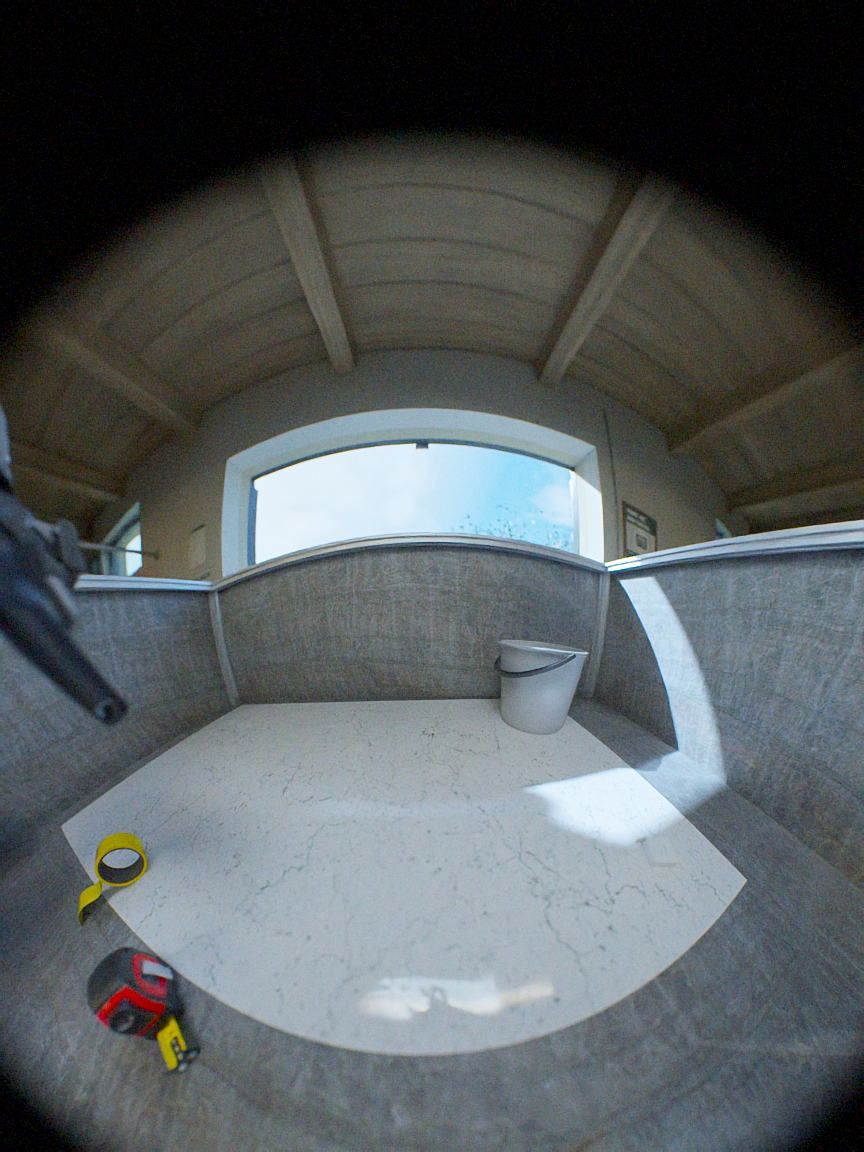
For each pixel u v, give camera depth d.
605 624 0.682
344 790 0.343
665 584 0.365
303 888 0.165
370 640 0.724
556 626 0.726
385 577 0.635
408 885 0.193
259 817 0.248
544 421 0.485
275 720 0.603
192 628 0.479
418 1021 0.058
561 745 0.475
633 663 0.565
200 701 0.553
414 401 0.444
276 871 0.175
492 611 0.701
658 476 0.522
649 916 0.098
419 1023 0.056
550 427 0.502
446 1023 0.057
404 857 0.230
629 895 0.131
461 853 0.237
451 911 0.162
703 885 0.090
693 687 0.330
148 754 0.300
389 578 0.638
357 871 0.203
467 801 0.329
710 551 0.182
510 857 0.224
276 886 0.156
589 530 0.891
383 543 0.553
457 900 0.175
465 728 0.575
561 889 0.168
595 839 0.222
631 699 0.586
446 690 0.817
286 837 0.229
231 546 0.751
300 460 0.684
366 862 0.217
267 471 0.661
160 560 0.566
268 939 0.097
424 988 0.086
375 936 0.131
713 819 0.162
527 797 0.327
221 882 0.130
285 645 0.700
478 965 0.105
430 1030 0.051
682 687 0.368
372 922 0.145
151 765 0.266
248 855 0.181
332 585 0.628
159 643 0.340
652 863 0.150
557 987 0.071
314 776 0.369
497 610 0.700
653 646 0.465
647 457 0.470
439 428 0.621
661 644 0.431
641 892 0.127
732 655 0.206
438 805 0.322
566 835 0.241
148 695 0.313
